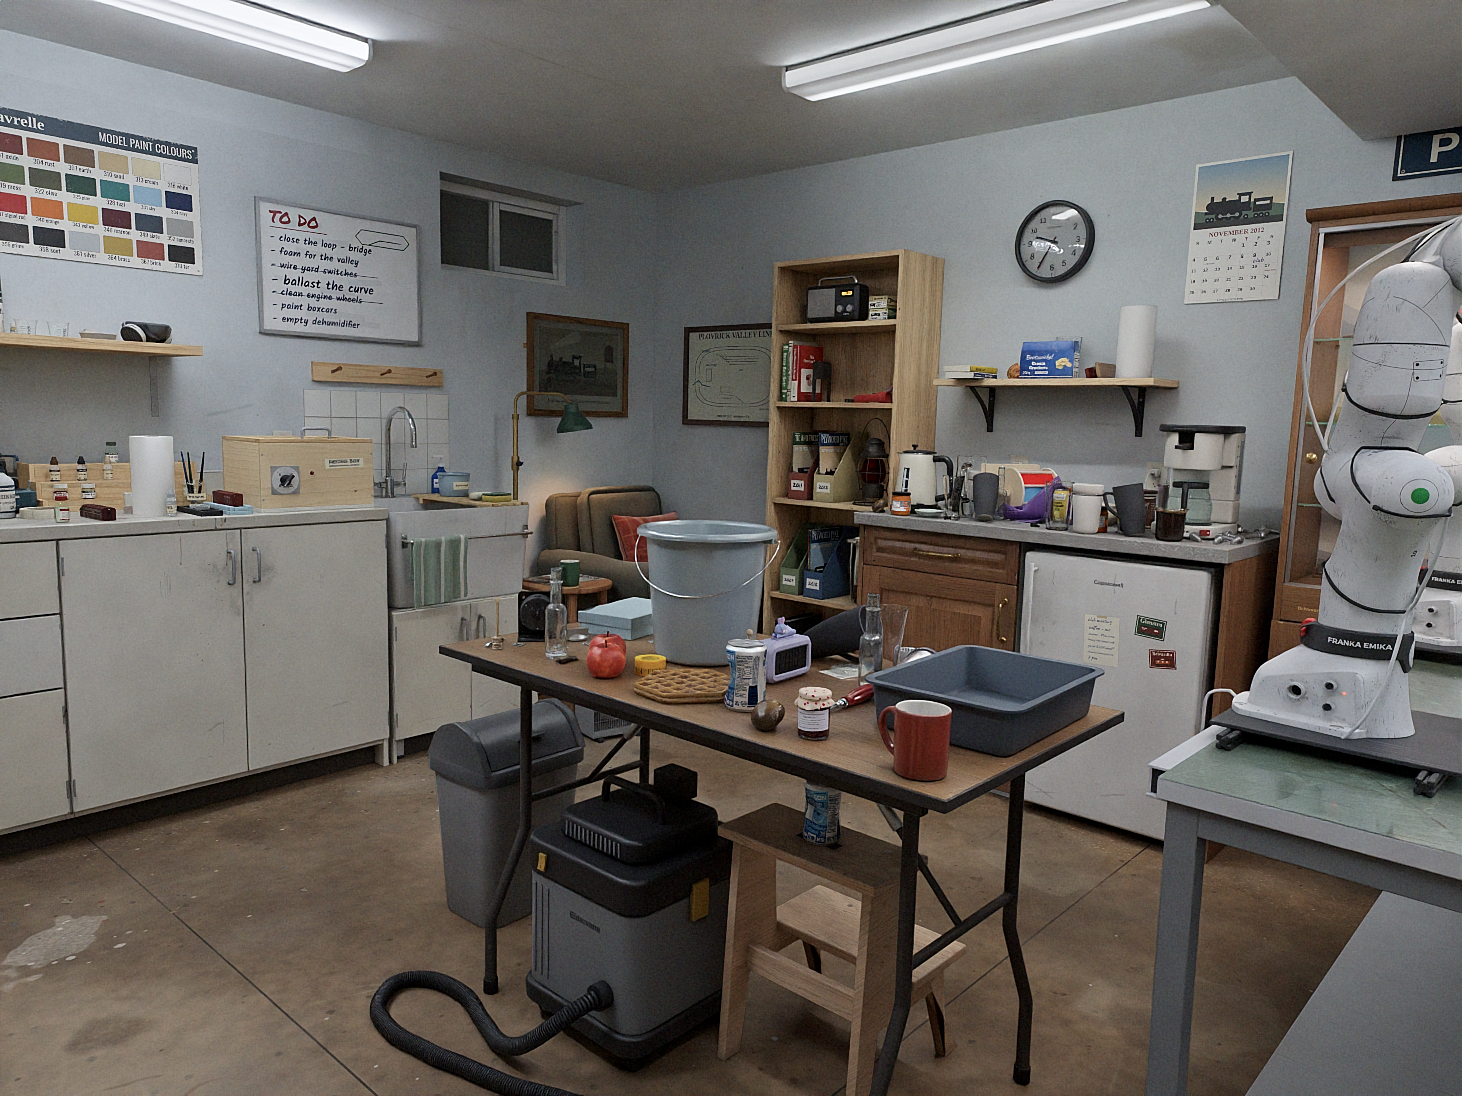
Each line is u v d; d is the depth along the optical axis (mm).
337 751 3412
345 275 3871
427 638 3598
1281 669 1473
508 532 3834
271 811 3135
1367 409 1389
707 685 1829
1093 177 3561
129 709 2913
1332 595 1433
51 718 2774
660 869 1920
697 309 4869
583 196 4671
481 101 3581
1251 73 3117
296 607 3238
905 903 1554
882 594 3617
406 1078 1912
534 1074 1931
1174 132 3374
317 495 3289
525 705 2177
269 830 2997
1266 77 3150
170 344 3221
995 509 3384
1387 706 1400
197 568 3007
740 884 1964
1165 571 2917
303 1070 1930
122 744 2909
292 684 3255
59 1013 2096
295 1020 2084
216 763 3107
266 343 3692
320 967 2279
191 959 2302
